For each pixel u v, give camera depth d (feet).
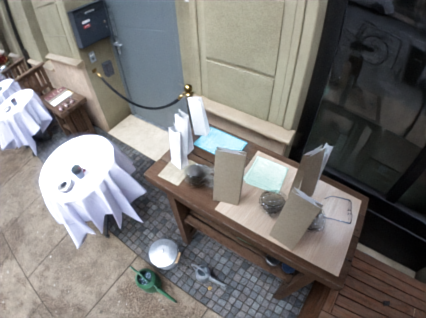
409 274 4.927
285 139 3.928
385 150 7.000
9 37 10.434
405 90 6.269
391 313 3.042
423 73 5.392
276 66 3.326
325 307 3.374
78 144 5.377
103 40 7.074
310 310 4.056
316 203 2.383
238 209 3.437
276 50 3.105
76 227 5.079
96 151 5.184
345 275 2.671
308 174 3.025
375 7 5.156
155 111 8.820
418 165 3.332
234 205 3.484
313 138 7.439
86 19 5.785
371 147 7.109
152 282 4.973
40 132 9.363
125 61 7.714
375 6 5.132
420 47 4.929
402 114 6.892
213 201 3.547
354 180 4.750
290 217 2.684
